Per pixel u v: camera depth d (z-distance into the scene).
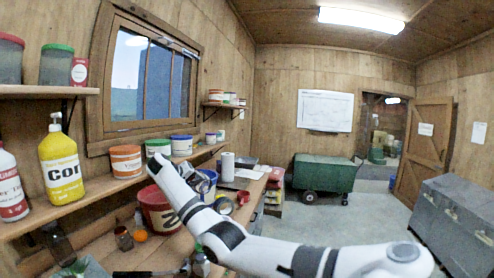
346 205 2.651
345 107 2.916
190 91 1.306
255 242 0.282
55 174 0.299
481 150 0.898
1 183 0.142
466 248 0.607
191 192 0.404
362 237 1.762
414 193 2.163
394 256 0.130
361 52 2.636
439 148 1.658
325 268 0.176
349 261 0.164
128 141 0.758
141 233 0.612
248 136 3.313
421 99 2.094
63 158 0.328
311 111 3.103
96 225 0.543
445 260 0.799
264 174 1.677
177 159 0.984
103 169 0.626
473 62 0.899
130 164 0.626
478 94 0.911
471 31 0.742
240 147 2.853
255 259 0.239
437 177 1.474
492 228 0.421
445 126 1.518
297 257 0.210
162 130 1.042
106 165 0.643
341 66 2.819
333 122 3.022
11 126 0.208
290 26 2.301
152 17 0.738
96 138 0.571
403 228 1.742
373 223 2.024
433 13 0.904
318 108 3.059
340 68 2.831
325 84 2.964
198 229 0.326
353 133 2.958
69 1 0.286
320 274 0.172
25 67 0.222
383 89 2.650
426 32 1.288
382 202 2.620
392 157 6.644
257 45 3.152
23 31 0.177
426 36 1.369
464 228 0.709
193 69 1.296
